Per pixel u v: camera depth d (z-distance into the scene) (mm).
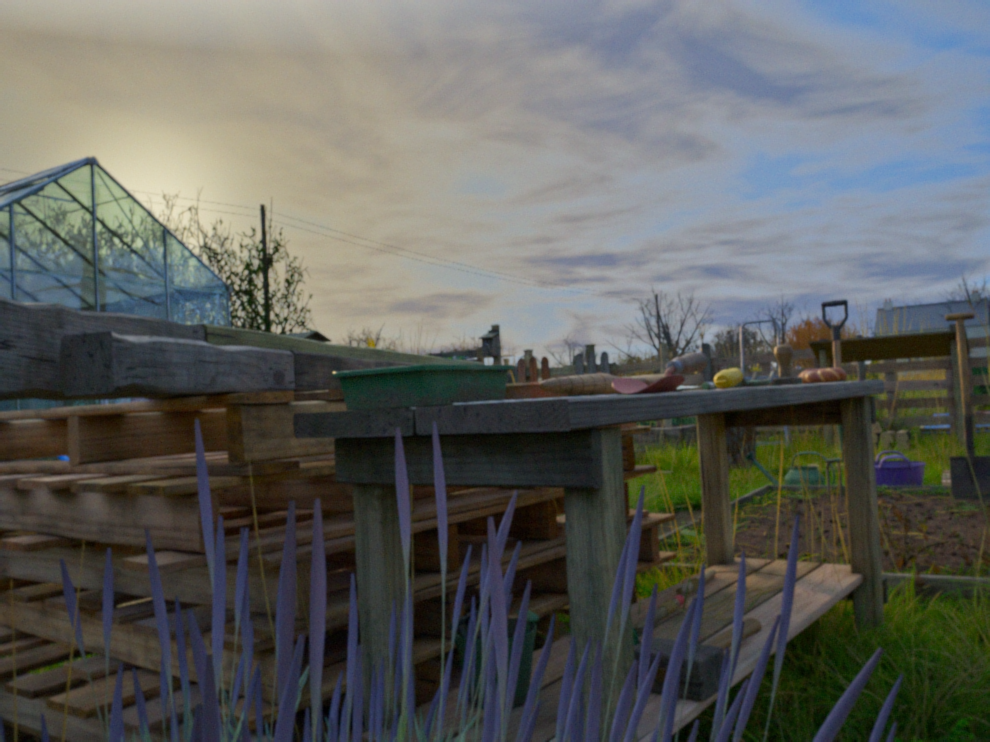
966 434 4082
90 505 1415
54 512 1497
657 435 8357
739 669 1408
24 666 1642
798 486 4673
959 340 4101
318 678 415
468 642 1009
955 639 2013
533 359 9343
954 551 2808
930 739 1559
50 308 1046
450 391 1188
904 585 2383
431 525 1580
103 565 1604
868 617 2033
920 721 1613
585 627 1040
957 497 4119
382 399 1181
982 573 2399
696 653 1296
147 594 1526
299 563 1316
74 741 1500
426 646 1570
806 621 1690
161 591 677
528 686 1312
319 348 1838
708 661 1280
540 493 1864
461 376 1207
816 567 2162
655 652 1317
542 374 9286
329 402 1400
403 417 1094
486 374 1259
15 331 984
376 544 1247
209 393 1264
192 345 1166
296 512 1814
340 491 1627
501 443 1081
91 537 1414
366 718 1260
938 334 7119
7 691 1523
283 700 394
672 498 5008
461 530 2053
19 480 1468
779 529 3590
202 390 1191
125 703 1424
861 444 2045
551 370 9252
